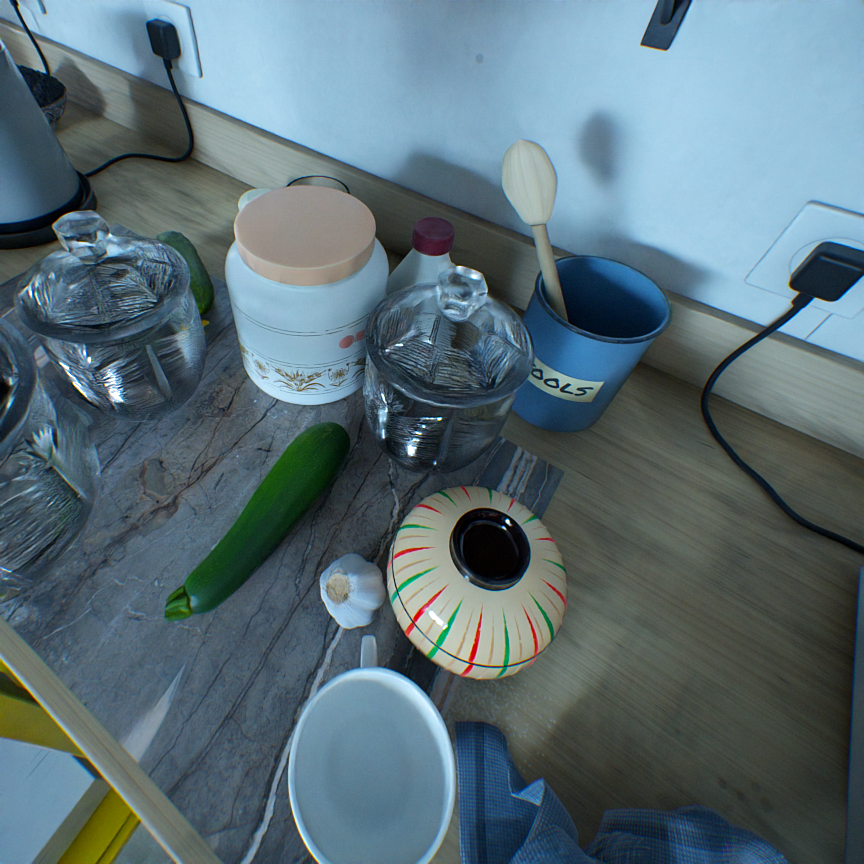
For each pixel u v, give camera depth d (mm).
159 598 416
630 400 564
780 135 424
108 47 837
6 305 620
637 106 466
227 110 766
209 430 518
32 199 667
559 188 549
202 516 460
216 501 470
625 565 448
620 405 559
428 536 343
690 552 459
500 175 578
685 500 490
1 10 947
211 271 677
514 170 414
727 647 412
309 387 510
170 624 404
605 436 533
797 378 514
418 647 345
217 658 391
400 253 713
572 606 425
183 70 757
